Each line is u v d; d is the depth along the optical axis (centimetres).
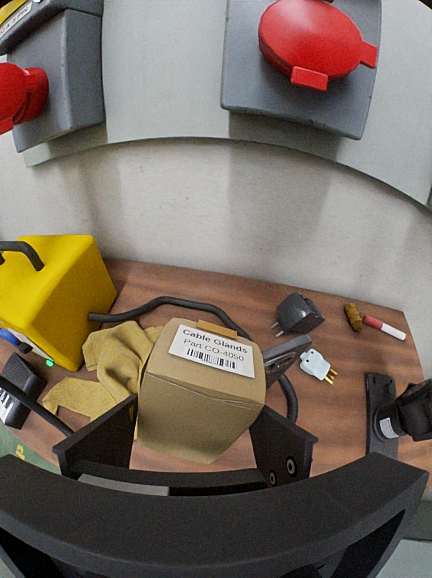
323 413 26.1
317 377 28.9
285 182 27.0
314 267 38.4
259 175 27.1
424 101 7.3
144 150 25.9
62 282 22.2
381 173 19.2
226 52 8.8
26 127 13.1
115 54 11.1
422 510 25.5
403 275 33.1
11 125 8.0
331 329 36.0
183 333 10.0
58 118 13.4
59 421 19.5
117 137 22.4
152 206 34.4
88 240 26.3
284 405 27.1
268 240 36.1
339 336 35.0
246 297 39.9
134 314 32.8
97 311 31.7
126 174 29.6
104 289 32.9
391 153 16.3
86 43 7.1
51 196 33.4
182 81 15.6
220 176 28.4
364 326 36.7
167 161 27.3
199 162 27.0
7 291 18.9
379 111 12.5
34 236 27.4
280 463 6.0
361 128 11.6
